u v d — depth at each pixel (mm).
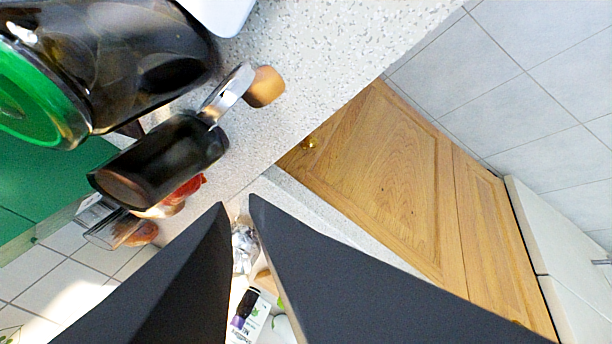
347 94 241
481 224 801
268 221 56
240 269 506
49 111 152
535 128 1059
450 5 178
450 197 777
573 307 755
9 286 626
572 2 812
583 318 752
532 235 888
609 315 855
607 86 914
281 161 469
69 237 710
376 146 698
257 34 234
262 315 787
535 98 991
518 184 1086
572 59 892
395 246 529
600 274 1012
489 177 1042
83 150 431
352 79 230
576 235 1116
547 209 1105
